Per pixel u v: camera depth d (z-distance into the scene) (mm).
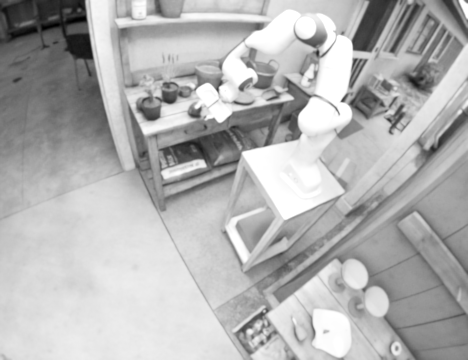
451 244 453
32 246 1299
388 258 642
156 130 1087
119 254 1460
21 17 3389
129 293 1317
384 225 625
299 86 2000
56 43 3336
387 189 2464
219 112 1074
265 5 1338
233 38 1519
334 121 760
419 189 560
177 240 1627
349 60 646
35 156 1768
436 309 519
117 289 1311
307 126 746
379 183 2497
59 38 3509
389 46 2914
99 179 1792
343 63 644
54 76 2626
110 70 1176
